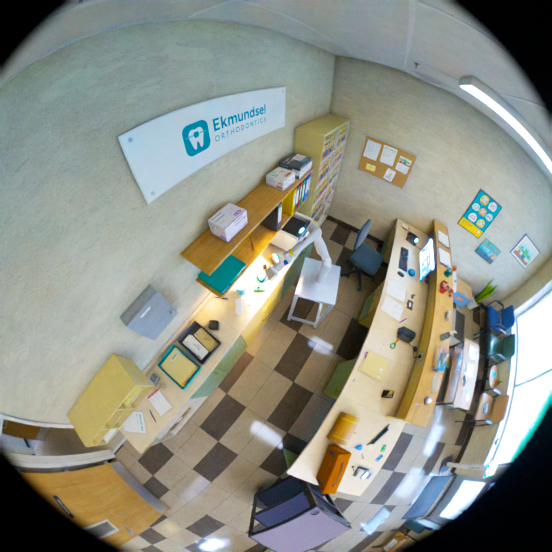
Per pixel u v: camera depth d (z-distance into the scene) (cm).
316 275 198.8
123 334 103.9
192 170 97.9
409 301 186.9
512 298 146.6
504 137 65.9
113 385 84.6
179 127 75.7
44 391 46.4
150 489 100.0
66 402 62.5
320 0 22.4
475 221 171.2
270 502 98.1
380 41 51.2
